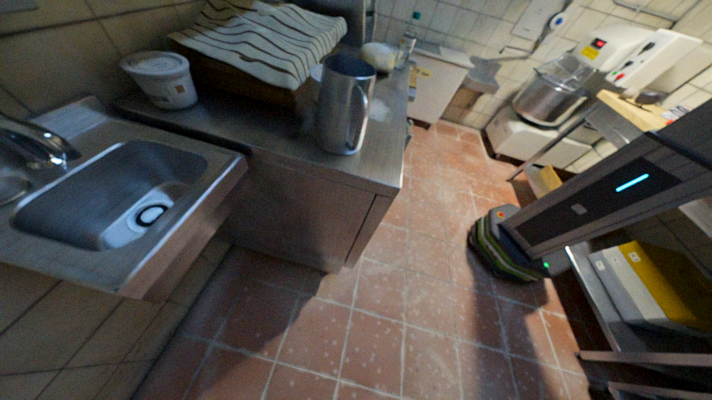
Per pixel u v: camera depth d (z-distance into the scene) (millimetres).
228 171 409
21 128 270
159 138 427
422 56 1769
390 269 1231
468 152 2212
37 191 316
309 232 716
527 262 1141
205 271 969
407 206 1569
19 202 301
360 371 911
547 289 1344
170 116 449
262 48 500
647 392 837
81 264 269
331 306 1050
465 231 1521
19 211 298
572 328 1211
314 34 634
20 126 270
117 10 415
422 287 1199
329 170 446
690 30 1498
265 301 1010
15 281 384
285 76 471
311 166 449
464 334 1083
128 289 271
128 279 268
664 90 1469
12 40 311
